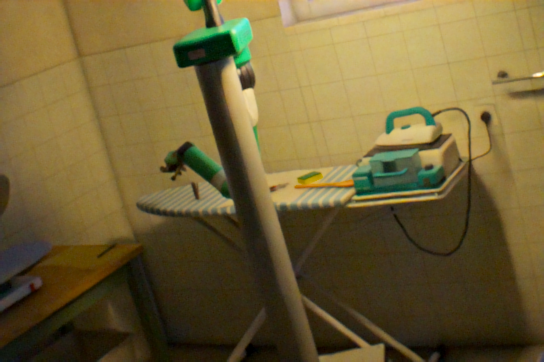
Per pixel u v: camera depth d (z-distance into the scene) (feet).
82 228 13.100
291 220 12.535
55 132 13.026
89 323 12.790
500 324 11.362
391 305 12.069
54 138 12.984
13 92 12.463
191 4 9.304
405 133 10.501
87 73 13.740
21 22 12.876
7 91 12.369
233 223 12.083
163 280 13.925
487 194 11.092
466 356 11.376
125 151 13.706
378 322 12.225
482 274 11.341
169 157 11.187
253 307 13.193
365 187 10.337
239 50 8.663
